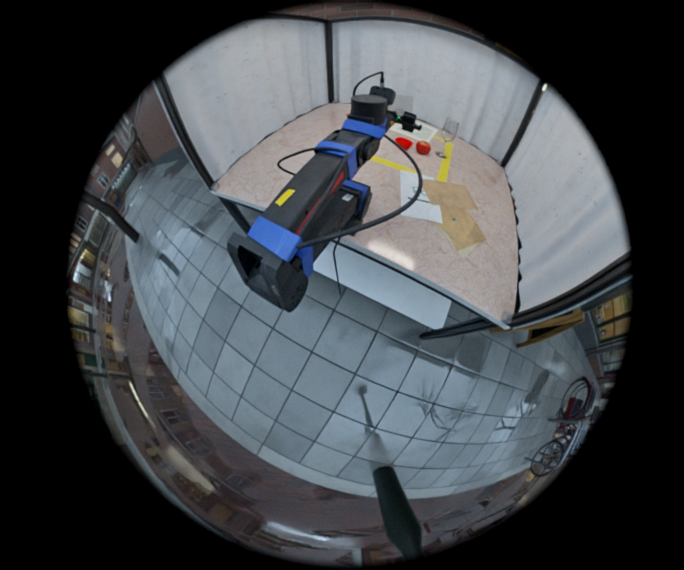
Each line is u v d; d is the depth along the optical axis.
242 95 0.340
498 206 0.555
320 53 0.339
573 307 0.152
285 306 0.245
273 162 0.600
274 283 0.201
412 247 0.482
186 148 0.304
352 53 0.359
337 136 0.242
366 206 0.409
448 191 0.551
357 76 0.571
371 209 0.517
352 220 0.436
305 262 0.280
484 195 0.567
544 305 0.259
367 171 0.570
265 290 0.247
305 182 0.217
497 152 0.644
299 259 0.262
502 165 0.671
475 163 0.644
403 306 1.015
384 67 0.440
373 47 0.272
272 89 0.434
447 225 0.503
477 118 0.509
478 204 0.546
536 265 0.377
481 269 0.467
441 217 0.510
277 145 0.645
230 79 0.194
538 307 0.284
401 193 0.538
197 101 0.173
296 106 0.692
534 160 0.317
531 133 0.256
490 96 0.285
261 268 0.191
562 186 0.171
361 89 0.678
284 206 0.209
